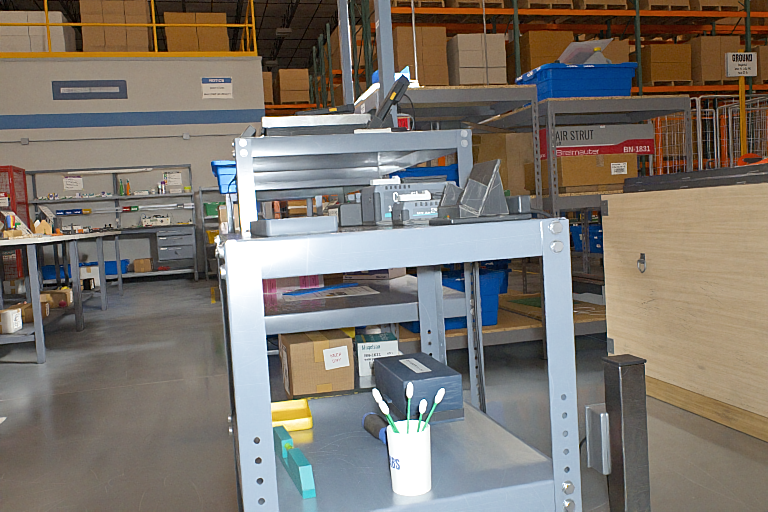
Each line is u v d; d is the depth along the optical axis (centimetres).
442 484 93.9
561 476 93.0
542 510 92.8
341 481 97.2
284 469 103.3
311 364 208.3
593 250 805.7
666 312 282.9
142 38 1120.9
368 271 249.4
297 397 198.8
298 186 301.7
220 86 1110.9
